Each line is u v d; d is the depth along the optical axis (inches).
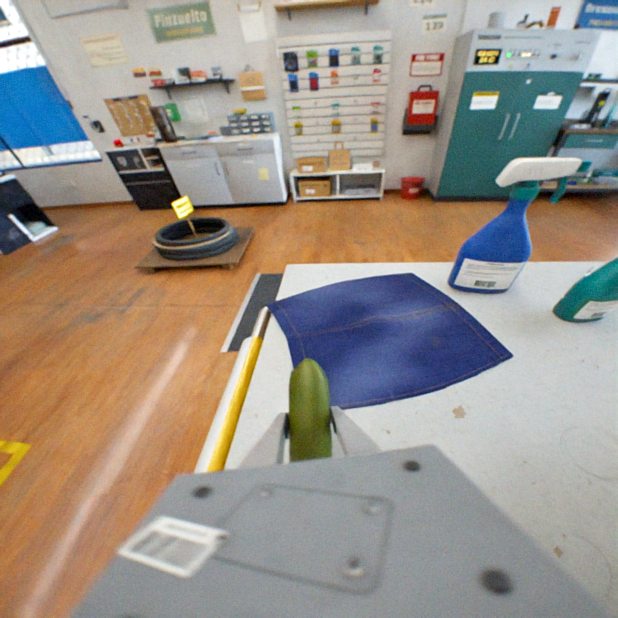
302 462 4.81
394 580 2.40
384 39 91.83
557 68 82.26
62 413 48.09
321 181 126.55
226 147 110.61
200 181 122.87
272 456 6.34
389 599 2.21
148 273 87.45
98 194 148.46
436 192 121.04
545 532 8.76
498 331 16.69
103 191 146.91
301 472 4.49
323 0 80.39
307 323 18.11
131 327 66.52
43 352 61.03
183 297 75.53
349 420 8.21
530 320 17.28
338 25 90.09
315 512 3.49
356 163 129.53
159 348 60.29
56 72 103.31
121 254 100.19
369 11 86.45
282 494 3.94
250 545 3.01
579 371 13.98
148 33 93.34
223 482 4.38
